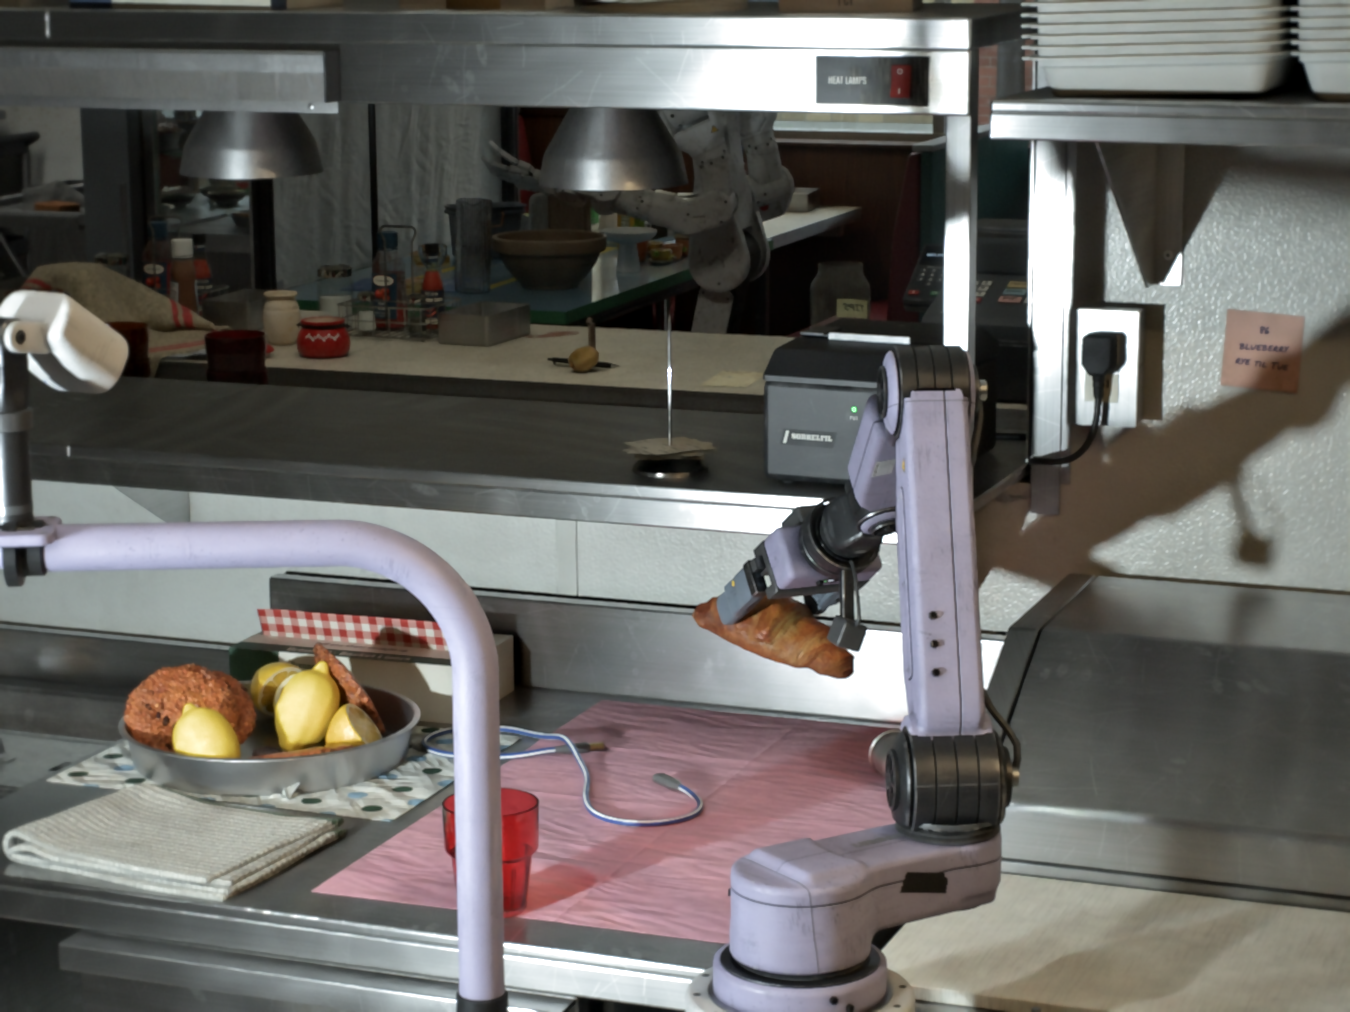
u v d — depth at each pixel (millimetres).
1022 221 5300
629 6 2850
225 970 2501
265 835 2653
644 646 3144
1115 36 2606
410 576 1993
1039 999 2293
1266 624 2758
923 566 2157
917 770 2127
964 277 2757
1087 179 2920
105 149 7898
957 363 2193
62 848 2617
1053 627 2752
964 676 2145
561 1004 2411
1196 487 2940
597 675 3171
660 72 2806
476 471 2970
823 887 2063
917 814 2133
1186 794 2551
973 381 2194
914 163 8418
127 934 2565
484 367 5427
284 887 2564
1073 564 3001
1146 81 2619
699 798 2781
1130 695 2660
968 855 2141
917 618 2152
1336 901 2490
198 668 2972
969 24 2688
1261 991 2307
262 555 1985
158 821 2701
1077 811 2560
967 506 2168
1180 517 2951
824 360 2862
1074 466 2981
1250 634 2721
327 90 2905
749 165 7683
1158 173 2889
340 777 2841
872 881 2094
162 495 3312
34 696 3383
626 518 2909
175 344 5660
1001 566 3030
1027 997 2298
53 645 3422
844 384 2836
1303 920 2466
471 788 2026
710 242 7416
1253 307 2885
